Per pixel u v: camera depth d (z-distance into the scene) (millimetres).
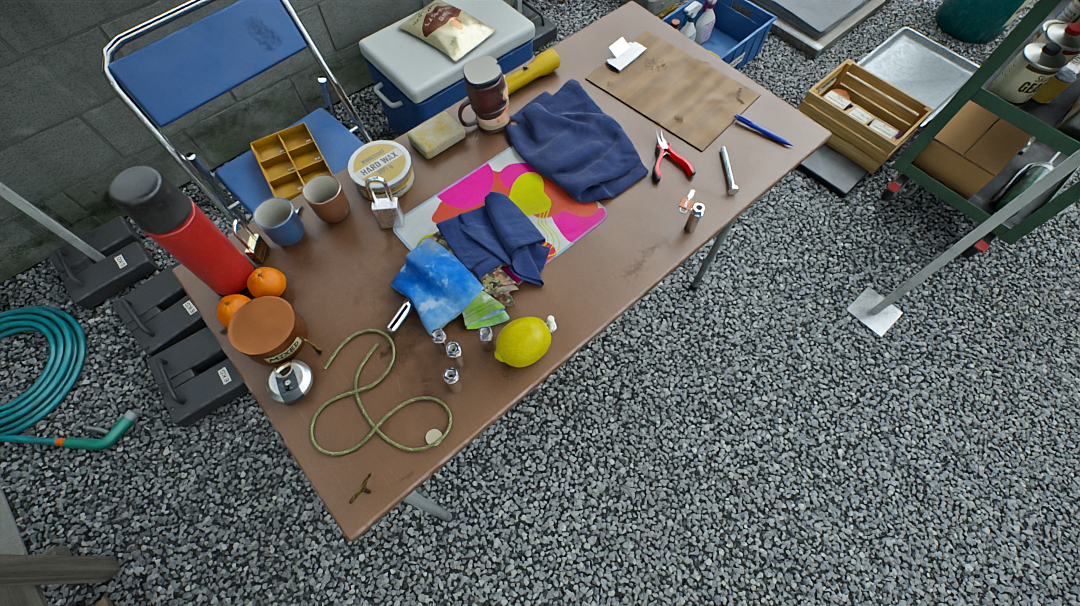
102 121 1584
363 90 2139
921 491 1442
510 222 954
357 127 1450
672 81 1160
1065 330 1675
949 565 1360
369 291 916
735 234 1834
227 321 845
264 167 1343
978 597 1332
